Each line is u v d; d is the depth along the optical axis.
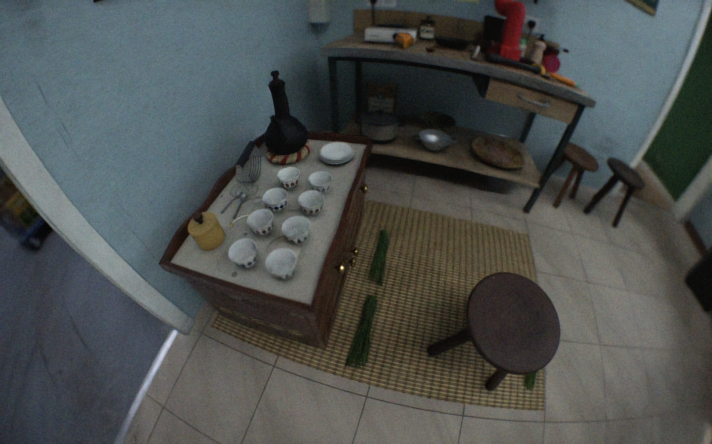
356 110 1.618
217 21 0.645
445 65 0.834
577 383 0.638
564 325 0.803
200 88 0.698
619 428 0.465
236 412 0.682
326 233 0.604
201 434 0.618
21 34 0.163
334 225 0.620
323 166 0.784
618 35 0.670
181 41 0.555
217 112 0.811
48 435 0.451
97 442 0.512
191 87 0.661
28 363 0.635
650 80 0.710
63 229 0.373
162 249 0.709
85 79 0.343
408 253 1.089
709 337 0.504
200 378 0.750
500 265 1.021
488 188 1.375
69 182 0.379
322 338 0.669
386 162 1.550
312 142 0.888
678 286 0.778
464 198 1.320
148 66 0.490
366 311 0.917
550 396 0.634
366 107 1.484
